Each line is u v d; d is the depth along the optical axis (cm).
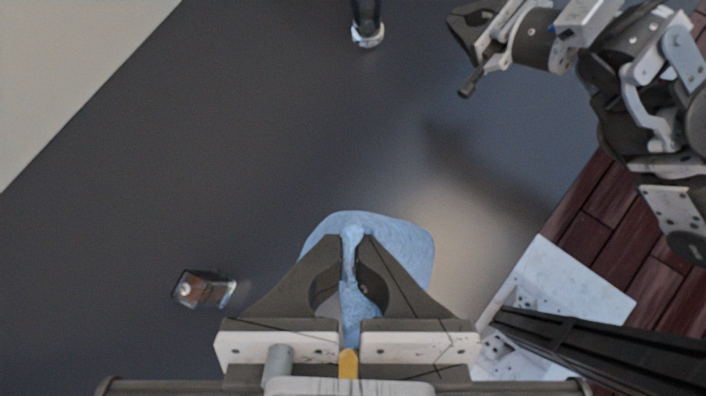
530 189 52.3
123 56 62.3
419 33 59.3
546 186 52.2
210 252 54.3
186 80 61.2
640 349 35.2
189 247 54.8
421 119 56.1
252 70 60.5
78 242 56.5
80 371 52.1
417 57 58.4
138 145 59.3
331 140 56.6
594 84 34.0
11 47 48.9
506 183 52.8
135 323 53.0
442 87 56.9
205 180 56.9
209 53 61.9
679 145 30.4
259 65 60.6
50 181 59.2
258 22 62.4
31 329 54.1
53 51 53.2
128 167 58.5
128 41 61.5
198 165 57.6
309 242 36.9
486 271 50.4
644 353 34.4
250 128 58.2
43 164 60.0
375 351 12.4
